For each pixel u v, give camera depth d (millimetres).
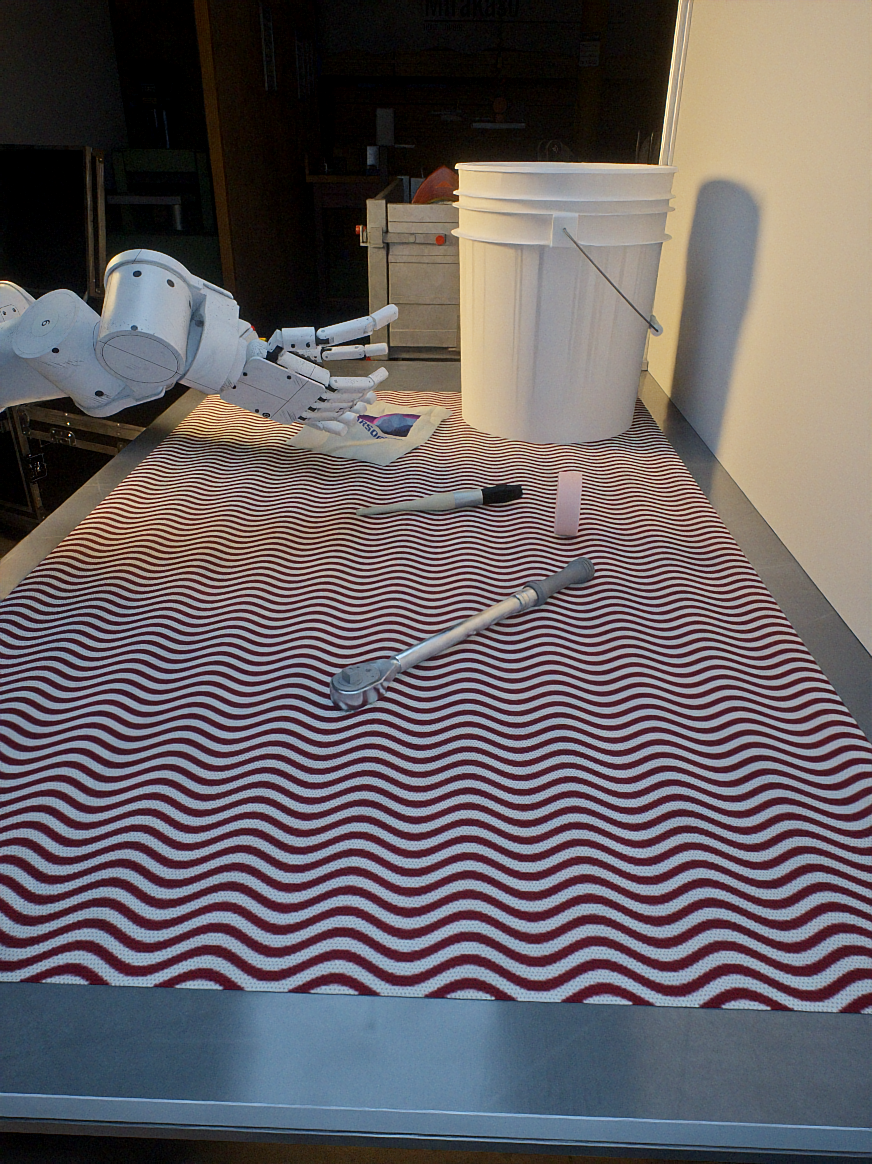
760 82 1014
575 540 908
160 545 886
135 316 716
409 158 7020
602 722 625
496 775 571
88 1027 408
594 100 5535
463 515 965
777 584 825
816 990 429
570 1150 404
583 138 5640
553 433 1189
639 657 704
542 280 1087
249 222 3821
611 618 761
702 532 930
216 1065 392
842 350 778
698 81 1287
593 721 626
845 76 786
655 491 1038
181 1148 1023
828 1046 403
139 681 665
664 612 771
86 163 2273
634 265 1099
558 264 1073
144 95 5331
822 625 756
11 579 817
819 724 625
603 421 1198
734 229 1098
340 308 6056
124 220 3851
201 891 481
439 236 2034
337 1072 390
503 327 1140
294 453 1148
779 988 430
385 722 622
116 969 436
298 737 605
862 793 559
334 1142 408
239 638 724
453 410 1338
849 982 433
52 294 765
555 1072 391
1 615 754
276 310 4472
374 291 2139
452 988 428
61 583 809
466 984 430
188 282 766
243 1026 409
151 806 542
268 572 834
